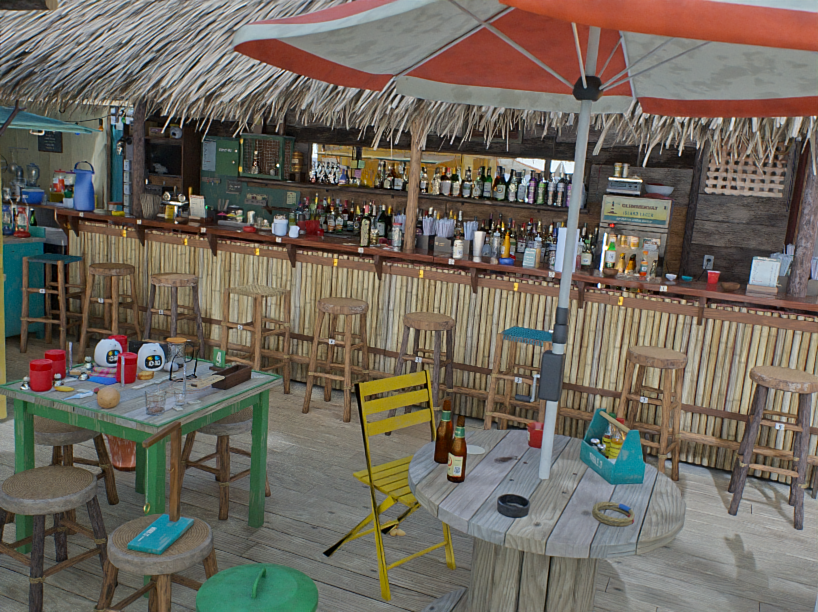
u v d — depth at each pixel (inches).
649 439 195.04
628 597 129.47
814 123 141.82
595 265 253.83
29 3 168.90
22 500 109.30
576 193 97.83
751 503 172.39
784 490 181.52
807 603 132.16
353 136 315.62
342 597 122.84
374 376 219.62
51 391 123.17
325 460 177.84
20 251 253.00
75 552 130.21
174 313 222.98
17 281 253.57
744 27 58.65
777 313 179.16
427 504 96.30
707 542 151.72
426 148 300.92
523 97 132.85
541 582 99.00
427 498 96.26
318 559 133.83
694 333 187.07
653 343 191.29
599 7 57.08
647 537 90.10
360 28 98.56
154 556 96.84
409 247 220.49
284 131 322.54
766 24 58.92
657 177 269.71
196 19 206.00
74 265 265.72
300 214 296.96
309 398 208.69
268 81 175.38
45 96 207.09
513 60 120.92
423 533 146.23
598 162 277.84
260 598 90.06
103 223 259.79
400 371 195.11
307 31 74.30
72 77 208.45
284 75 176.01
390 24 99.86
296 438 190.32
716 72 112.66
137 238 252.37
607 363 196.73
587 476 107.06
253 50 94.62
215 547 135.35
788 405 181.15
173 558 97.10
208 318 245.31
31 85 213.51
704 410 188.26
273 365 218.16
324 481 166.21
